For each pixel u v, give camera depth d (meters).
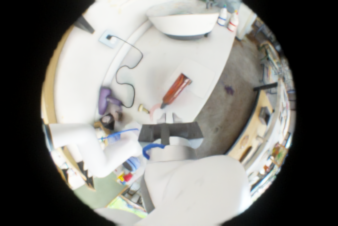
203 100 0.256
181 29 0.164
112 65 0.323
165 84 0.291
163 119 0.151
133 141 0.253
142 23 0.249
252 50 0.580
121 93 0.357
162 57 0.289
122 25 0.174
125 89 0.348
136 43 0.329
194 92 0.261
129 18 0.158
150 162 0.068
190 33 0.181
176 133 0.107
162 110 0.298
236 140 0.763
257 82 0.695
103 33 0.122
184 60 0.265
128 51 0.345
